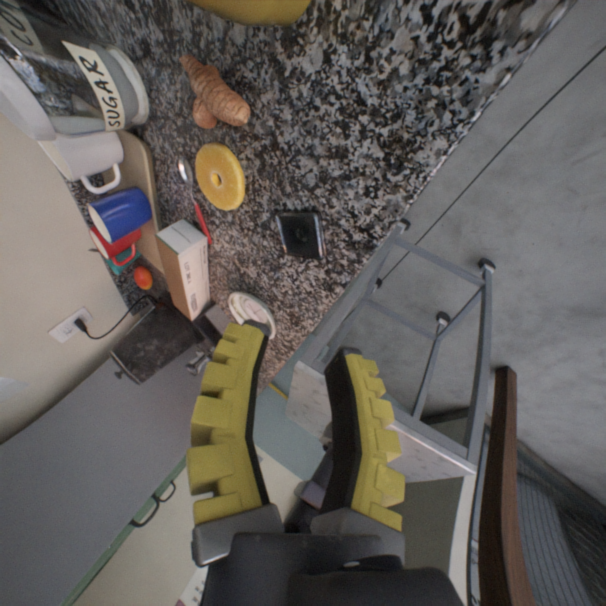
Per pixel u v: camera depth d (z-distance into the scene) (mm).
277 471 1333
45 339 519
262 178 225
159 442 650
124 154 325
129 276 659
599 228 603
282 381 1639
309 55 133
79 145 264
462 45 98
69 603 597
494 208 739
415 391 1637
